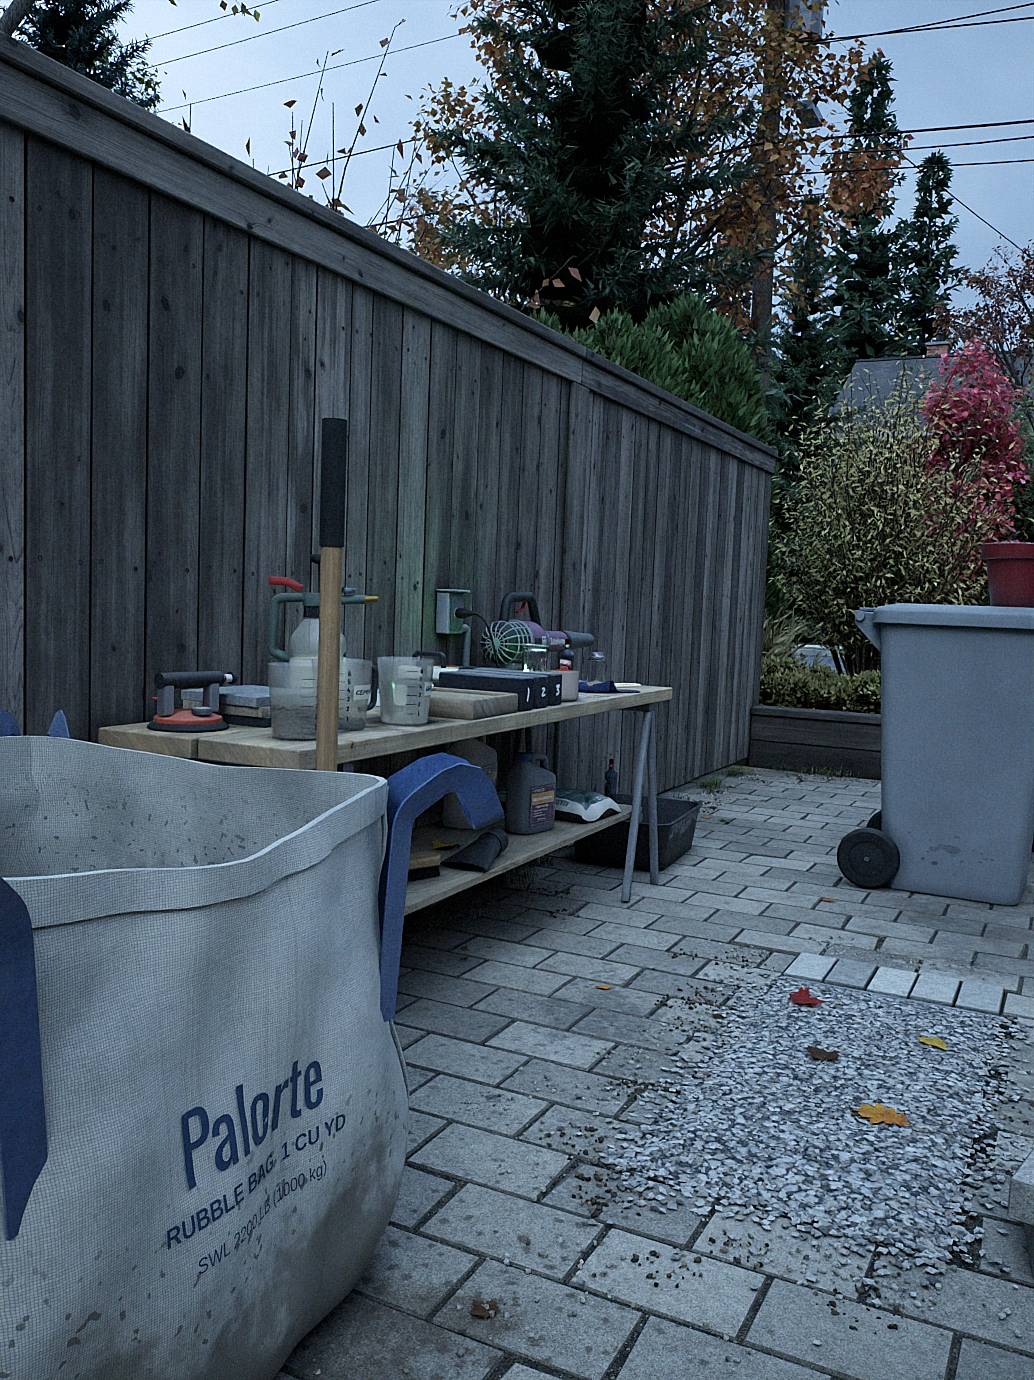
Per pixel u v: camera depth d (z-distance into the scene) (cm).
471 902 333.2
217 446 236.6
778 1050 228.5
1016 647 342.4
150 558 221.9
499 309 335.2
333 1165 130.9
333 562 169.1
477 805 150.7
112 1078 101.3
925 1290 151.5
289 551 260.2
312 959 126.0
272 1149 122.4
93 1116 99.8
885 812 367.8
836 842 439.7
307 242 255.5
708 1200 171.3
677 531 502.4
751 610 622.8
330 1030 130.2
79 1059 99.1
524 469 364.1
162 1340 106.7
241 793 165.9
